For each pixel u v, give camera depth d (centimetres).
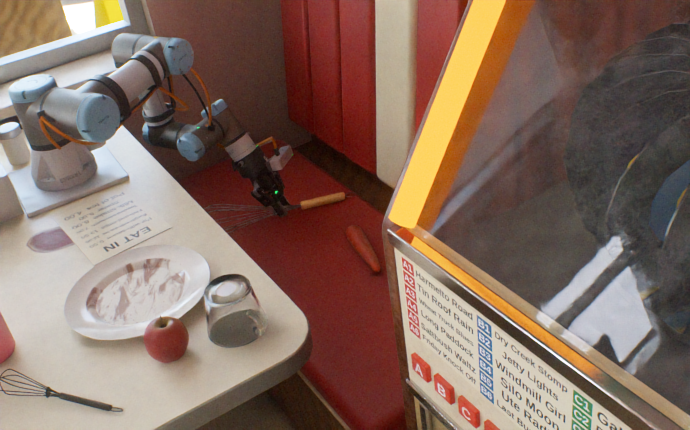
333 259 166.1
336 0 175.7
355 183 202.7
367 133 179.9
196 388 101.1
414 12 151.7
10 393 105.1
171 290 118.9
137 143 165.0
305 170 200.1
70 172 149.2
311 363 140.9
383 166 178.0
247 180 199.9
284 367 104.0
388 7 157.7
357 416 129.0
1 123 189.7
